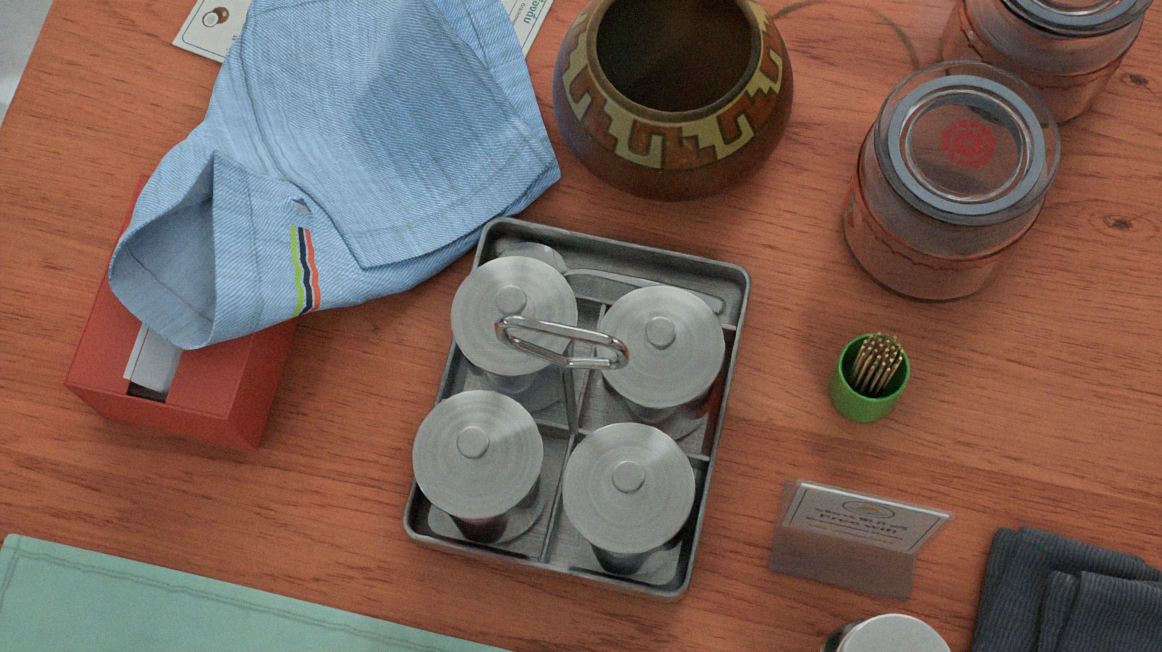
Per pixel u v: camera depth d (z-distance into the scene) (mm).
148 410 736
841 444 760
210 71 855
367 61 838
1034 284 788
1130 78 831
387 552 749
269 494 762
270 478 765
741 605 732
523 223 784
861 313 786
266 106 834
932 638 583
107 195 829
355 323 795
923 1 854
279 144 815
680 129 740
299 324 796
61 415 782
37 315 804
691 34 834
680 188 766
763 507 750
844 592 733
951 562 736
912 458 756
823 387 772
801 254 799
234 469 768
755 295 792
